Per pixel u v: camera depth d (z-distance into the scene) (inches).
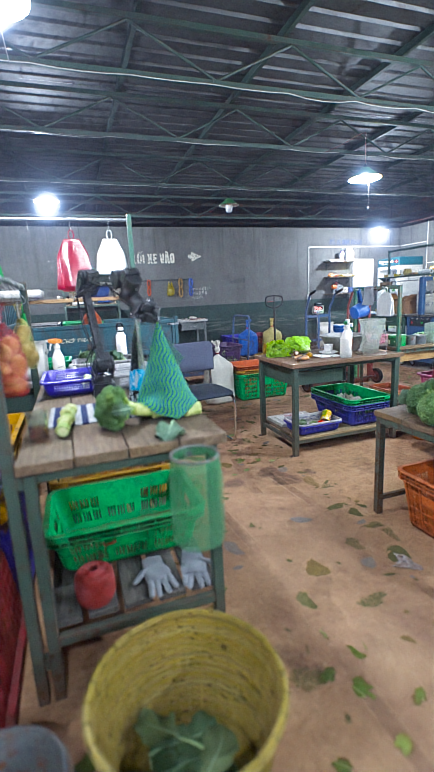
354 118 181.99
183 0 109.50
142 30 110.94
